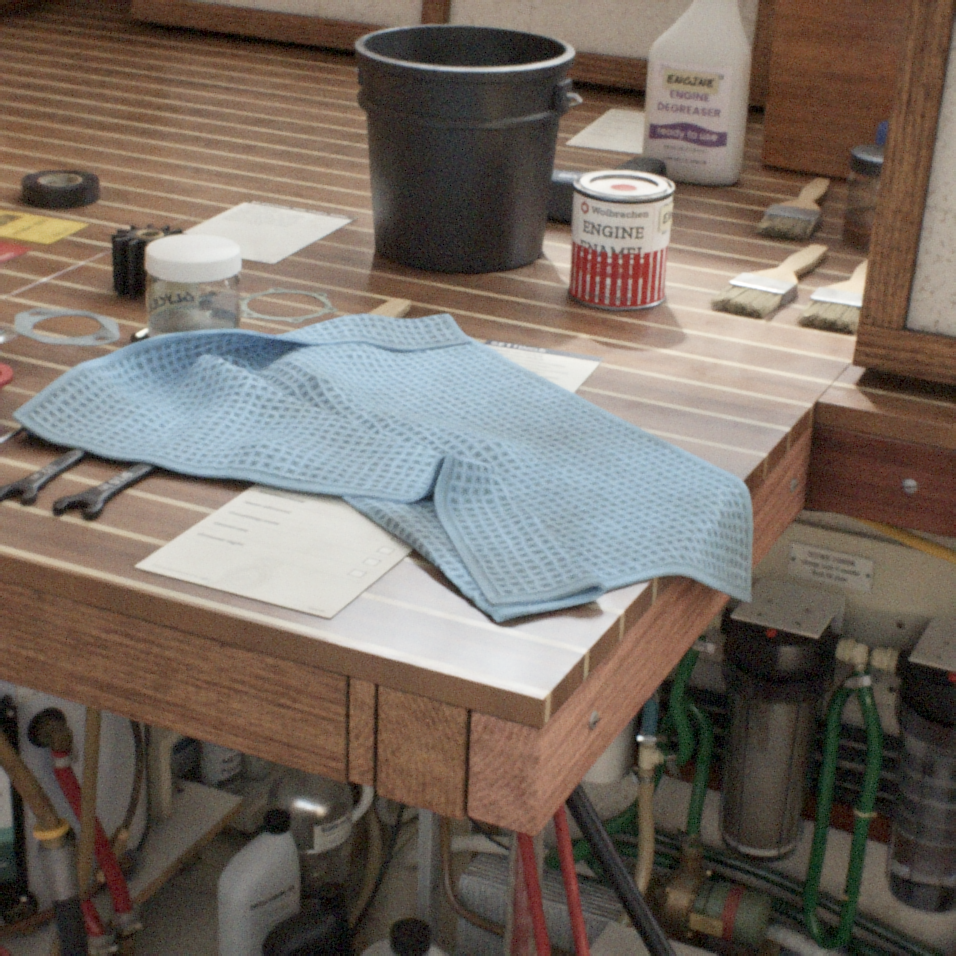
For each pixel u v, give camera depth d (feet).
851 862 7.463
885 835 7.734
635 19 8.057
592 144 7.382
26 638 4.179
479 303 5.692
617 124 7.677
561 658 3.802
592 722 3.932
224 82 8.114
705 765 7.736
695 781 7.760
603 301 5.670
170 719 4.082
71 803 7.829
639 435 4.810
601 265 5.632
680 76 6.790
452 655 3.798
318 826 8.653
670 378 5.194
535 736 3.694
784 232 6.379
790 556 7.464
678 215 6.579
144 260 5.603
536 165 5.876
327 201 6.588
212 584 4.025
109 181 6.717
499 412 4.905
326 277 5.859
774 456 4.816
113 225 6.260
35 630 4.160
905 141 5.023
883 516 5.123
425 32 6.165
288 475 4.468
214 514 4.329
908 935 7.888
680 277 5.975
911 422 5.000
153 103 7.745
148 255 5.069
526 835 4.254
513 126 5.723
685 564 4.209
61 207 6.400
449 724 3.772
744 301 5.687
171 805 8.862
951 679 6.914
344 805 8.719
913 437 5.011
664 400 5.050
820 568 7.427
